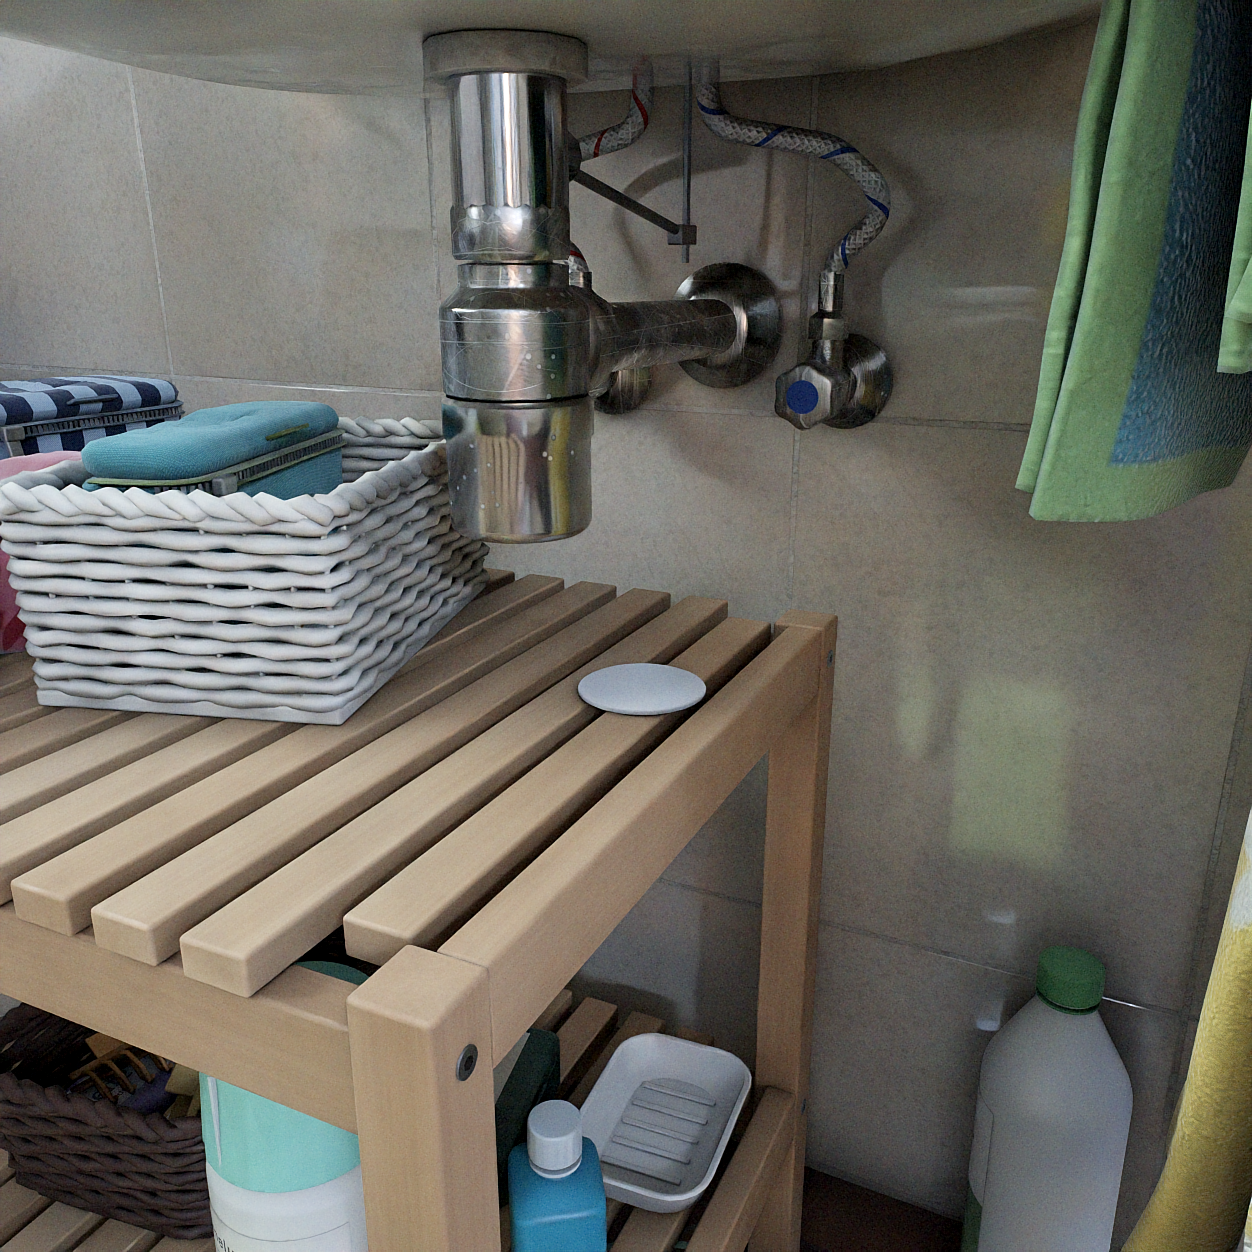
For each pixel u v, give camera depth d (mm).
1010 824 677
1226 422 364
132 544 479
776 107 615
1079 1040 618
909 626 668
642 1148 623
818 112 607
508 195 416
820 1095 799
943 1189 776
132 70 801
